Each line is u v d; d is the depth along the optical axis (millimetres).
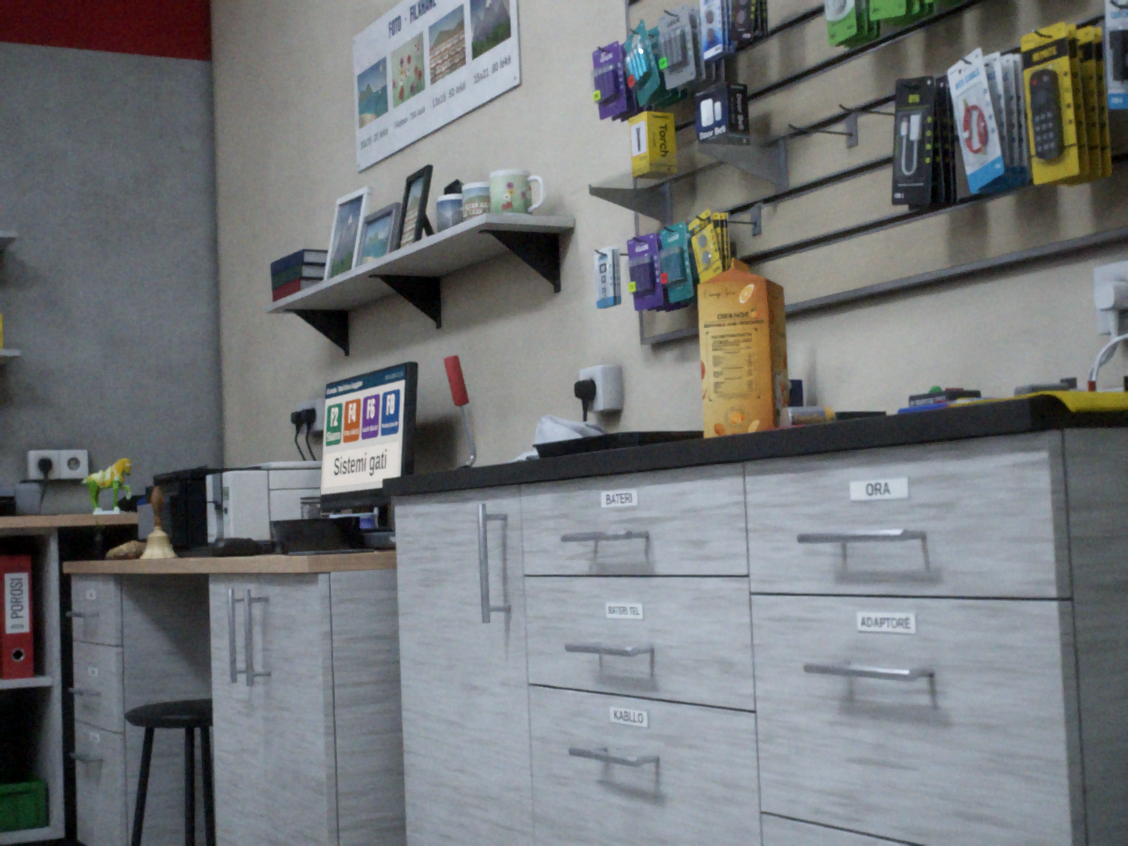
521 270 3562
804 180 2671
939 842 1673
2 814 4491
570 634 2326
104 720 4150
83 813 4348
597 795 2264
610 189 2969
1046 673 1545
